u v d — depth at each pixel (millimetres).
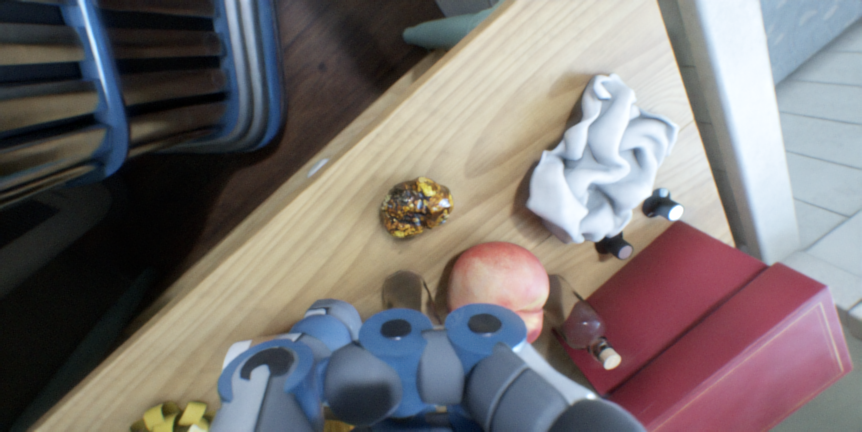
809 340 295
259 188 1005
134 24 454
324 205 279
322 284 309
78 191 798
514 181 313
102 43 366
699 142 346
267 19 733
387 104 783
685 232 369
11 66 301
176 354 303
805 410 432
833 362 326
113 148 401
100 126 379
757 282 298
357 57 925
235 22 653
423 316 106
